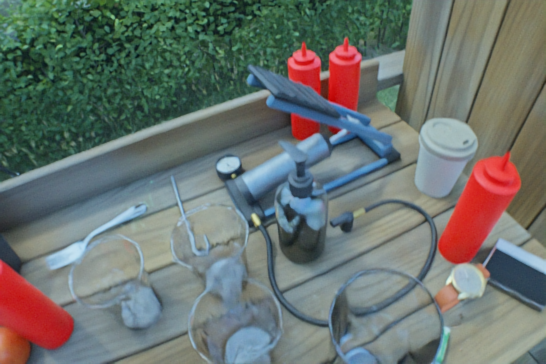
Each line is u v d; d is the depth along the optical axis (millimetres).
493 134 574
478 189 362
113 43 2535
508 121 534
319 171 608
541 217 530
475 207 376
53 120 2524
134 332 429
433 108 701
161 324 435
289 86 461
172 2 2359
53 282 489
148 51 2576
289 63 570
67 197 585
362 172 583
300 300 446
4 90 2266
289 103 431
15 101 2309
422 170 527
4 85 2351
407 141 644
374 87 731
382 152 593
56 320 402
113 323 439
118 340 422
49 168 541
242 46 2974
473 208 379
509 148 552
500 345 374
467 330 392
